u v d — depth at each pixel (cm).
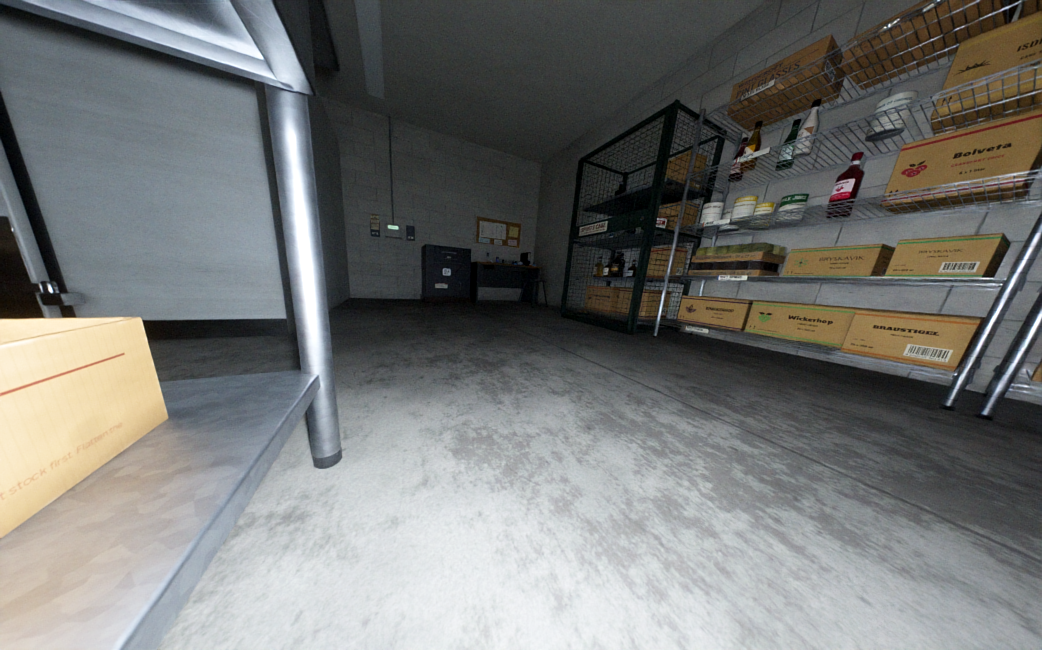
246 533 35.0
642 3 172.3
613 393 87.2
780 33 161.3
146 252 109.1
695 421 71.7
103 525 16.7
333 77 254.6
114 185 101.3
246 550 32.9
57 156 94.2
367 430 59.2
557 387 89.5
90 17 22.4
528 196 419.6
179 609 14.5
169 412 29.5
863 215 135.3
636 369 113.9
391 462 49.6
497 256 420.9
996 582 34.2
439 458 51.5
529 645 25.8
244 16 21.2
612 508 42.2
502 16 186.1
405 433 58.9
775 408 82.9
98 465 21.1
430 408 70.5
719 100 192.0
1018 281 78.4
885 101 110.6
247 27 22.2
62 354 19.1
